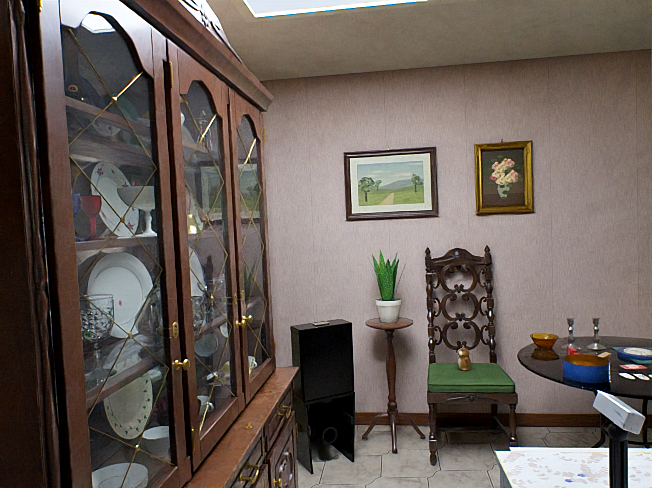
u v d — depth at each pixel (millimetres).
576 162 3238
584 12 2516
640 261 3224
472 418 3409
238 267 1727
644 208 3202
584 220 3253
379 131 3388
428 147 3324
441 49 2983
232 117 1714
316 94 3428
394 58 3113
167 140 1209
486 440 3192
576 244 3268
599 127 3208
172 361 1192
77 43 886
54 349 807
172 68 1251
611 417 751
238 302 1734
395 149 3352
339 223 3460
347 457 3034
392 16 2461
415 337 3439
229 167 1663
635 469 1353
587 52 3162
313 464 2976
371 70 3345
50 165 791
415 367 3451
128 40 1060
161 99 1185
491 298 3247
